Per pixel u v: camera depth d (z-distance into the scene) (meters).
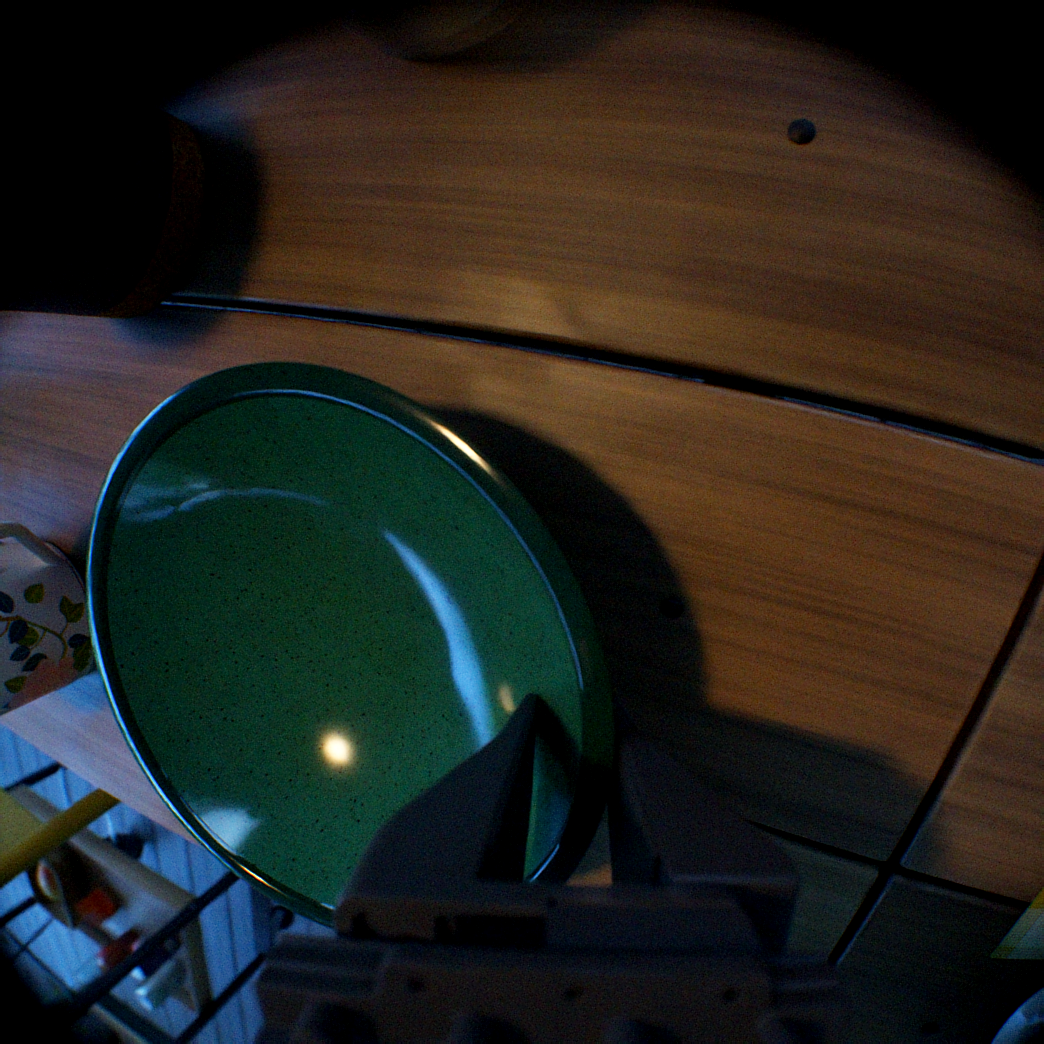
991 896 0.167
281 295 0.179
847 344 0.137
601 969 0.068
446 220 0.157
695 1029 0.069
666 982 0.067
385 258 0.166
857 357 0.137
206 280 0.186
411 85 0.148
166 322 0.196
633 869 0.111
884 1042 0.189
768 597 0.160
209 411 0.141
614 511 0.167
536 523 0.121
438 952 0.070
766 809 0.178
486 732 0.183
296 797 0.202
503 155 0.148
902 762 0.161
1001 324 0.124
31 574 0.227
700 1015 0.069
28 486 0.247
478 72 0.142
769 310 0.140
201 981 1.143
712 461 0.155
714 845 0.093
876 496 0.145
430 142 0.152
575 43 0.133
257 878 0.186
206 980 1.160
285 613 0.201
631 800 0.115
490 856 0.094
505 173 0.149
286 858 0.192
